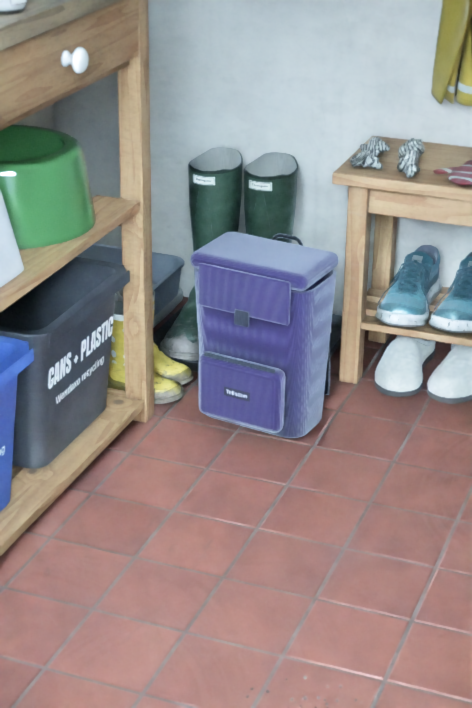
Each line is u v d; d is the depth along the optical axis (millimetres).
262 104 3004
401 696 1963
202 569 2244
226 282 2544
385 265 2965
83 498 2439
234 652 2049
